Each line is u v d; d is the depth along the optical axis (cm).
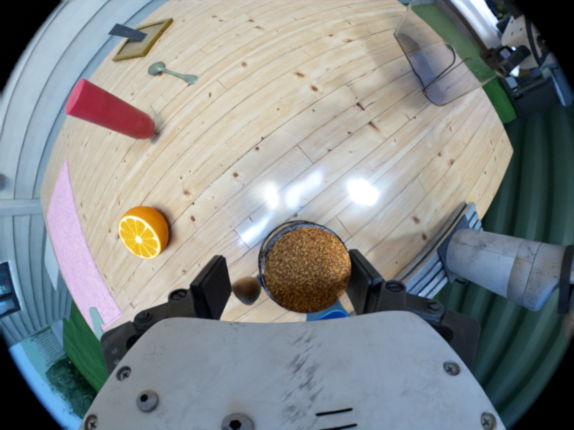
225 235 29.5
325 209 28.8
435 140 27.1
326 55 26.5
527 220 38.8
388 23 24.6
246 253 29.7
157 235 23.7
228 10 25.5
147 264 30.6
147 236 23.3
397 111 27.1
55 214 31.0
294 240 9.5
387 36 25.2
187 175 29.0
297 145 28.2
